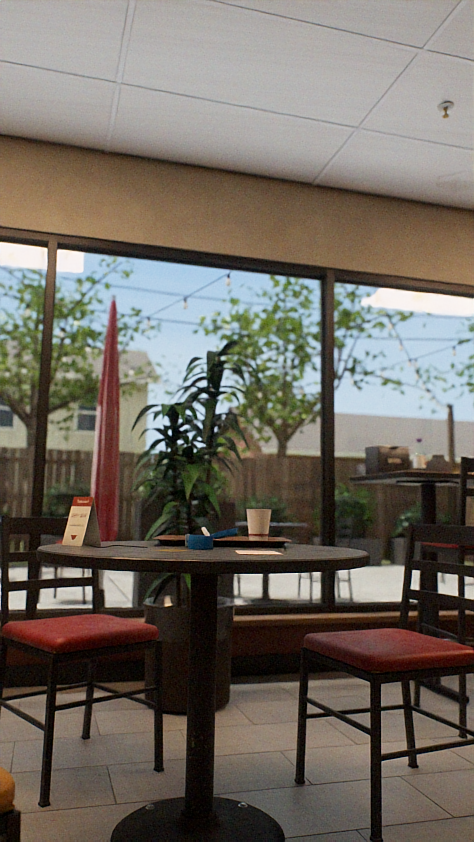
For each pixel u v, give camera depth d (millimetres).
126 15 2647
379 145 3540
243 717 2767
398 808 1932
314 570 1480
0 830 929
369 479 3387
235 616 3493
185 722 2686
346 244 3989
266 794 2012
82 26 2709
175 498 3089
